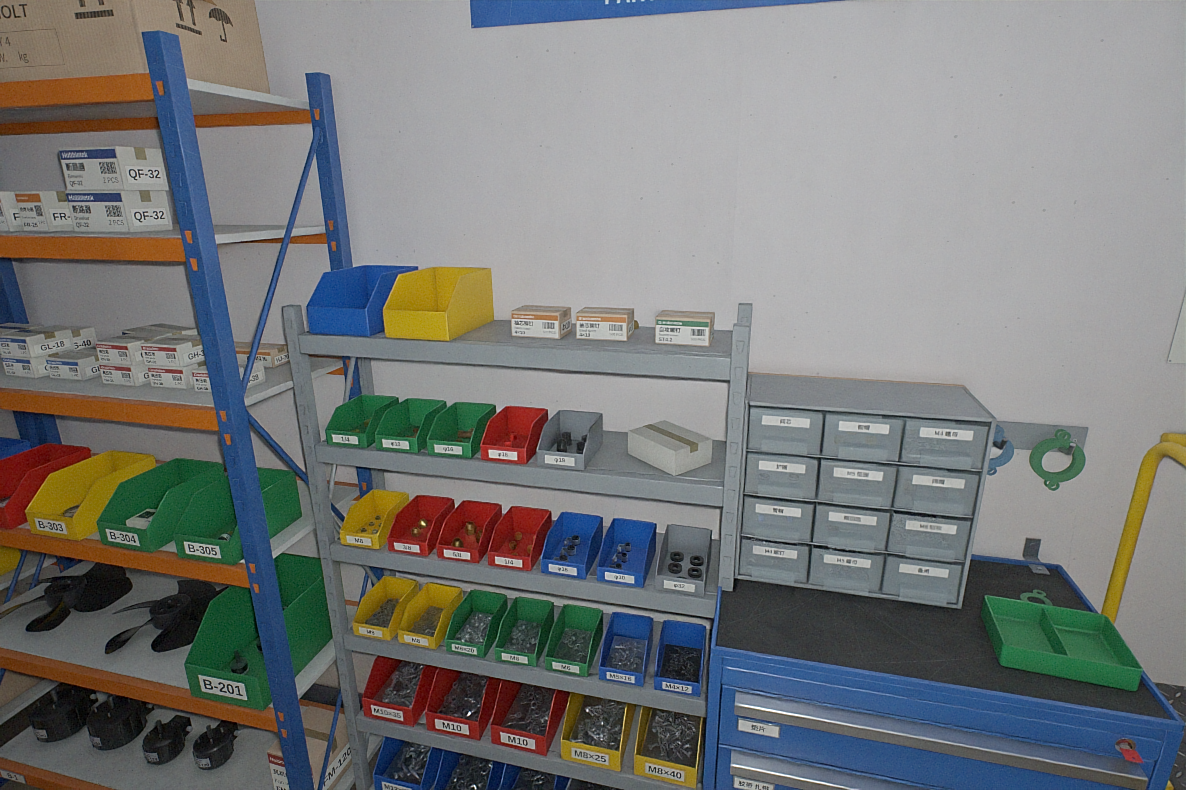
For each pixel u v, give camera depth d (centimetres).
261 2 149.9
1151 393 127.3
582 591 140.8
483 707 164.2
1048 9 113.9
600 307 137.3
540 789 176.5
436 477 176.6
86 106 139.1
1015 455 137.1
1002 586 132.1
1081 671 105.9
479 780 178.5
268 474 159.5
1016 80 118.1
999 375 133.3
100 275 185.7
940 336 134.0
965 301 130.9
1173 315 122.5
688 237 141.0
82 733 198.9
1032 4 114.3
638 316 149.0
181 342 141.4
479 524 161.9
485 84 142.4
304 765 155.1
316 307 137.7
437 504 163.4
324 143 148.8
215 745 184.5
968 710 104.9
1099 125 116.9
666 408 153.9
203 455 196.1
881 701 108.5
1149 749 99.2
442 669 172.9
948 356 134.7
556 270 150.8
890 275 133.0
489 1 136.8
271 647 143.0
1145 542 135.6
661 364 121.2
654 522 163.6
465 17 139.3
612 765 154.3
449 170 150.2
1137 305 123.5
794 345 142.0
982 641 116.1
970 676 107.8
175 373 140.8
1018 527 141.2
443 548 147.7
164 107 110.1
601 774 154.9
